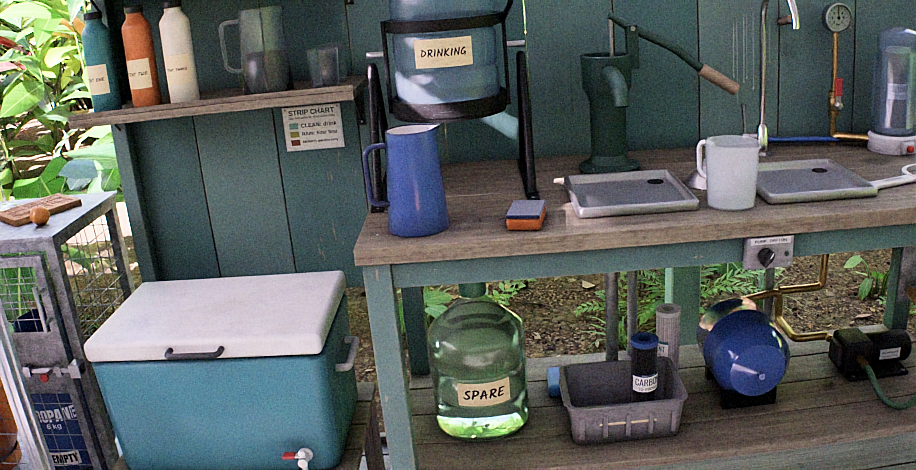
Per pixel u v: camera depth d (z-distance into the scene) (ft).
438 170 4.951
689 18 6.287
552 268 4.938
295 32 6.351
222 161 6.696
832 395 6.059
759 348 5.754
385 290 4.957
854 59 6.373
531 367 7.057
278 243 6.929
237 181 6.752
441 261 4.928
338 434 5.678
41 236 5.713
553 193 5.620
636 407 5.689
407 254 4.827
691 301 7.313
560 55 6.399
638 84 6.466
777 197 4.969
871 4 6.211
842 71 6.399
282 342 5.282
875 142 6.038
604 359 7.075
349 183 6.752
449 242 4.811
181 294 6.115
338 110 6.542
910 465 6.457
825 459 6.745
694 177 5.509
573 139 6.619
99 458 6.343
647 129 6.585
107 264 12.423
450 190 5.899
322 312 5.612
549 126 6.586
